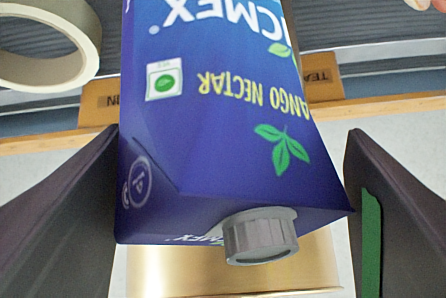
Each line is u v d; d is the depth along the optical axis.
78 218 0.069
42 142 0.278
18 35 0.247
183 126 0.070
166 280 0.133
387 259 0.069
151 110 0.074
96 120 0.278
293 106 0.086
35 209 0.059
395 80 0.322
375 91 0.320
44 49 0.264
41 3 0.198
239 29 0.087
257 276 0.128
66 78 0.264
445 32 0.274
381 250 0.071
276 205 0.072
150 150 0.071
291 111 0.085
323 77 0.271
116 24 0.247
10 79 0.257
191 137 0.068
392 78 0.323
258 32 0.091
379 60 0.306
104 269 0.082
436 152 0.338
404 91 0.317
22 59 0.268
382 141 0.347
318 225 0.089
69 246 0.066
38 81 0.266
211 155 0.067
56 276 0.061
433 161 0.334
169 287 0.131
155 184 0.067
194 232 0.079
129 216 0.075
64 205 0.063
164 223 0.071
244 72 0.081
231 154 0.070
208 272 0.129
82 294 0.071
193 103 0.073
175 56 0.081
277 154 0.077
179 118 0.071
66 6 0.210
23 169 0.371
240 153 0.071
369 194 0.077
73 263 0.067
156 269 0.137
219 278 0.127
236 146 0.071
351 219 0.088
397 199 0.065
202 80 0.077
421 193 0.064
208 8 0.086
